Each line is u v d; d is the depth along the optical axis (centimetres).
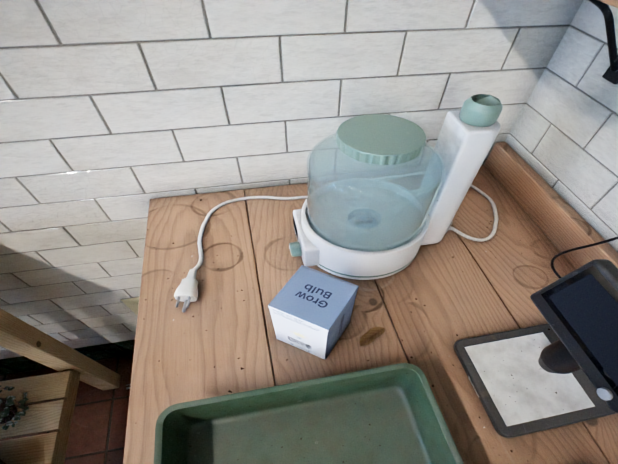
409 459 39.5
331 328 39.0
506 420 41.4
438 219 54.6
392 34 50.3
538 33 54.4
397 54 53.0
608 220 53.9
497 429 41.0
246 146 61.7
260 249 59.4
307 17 46.4
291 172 68.7
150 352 46.9
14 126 50.8
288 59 50.5
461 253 60.1
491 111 40.0
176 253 58.3
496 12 50.5
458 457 35.2
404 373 42.1
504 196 70.3
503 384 44.2
